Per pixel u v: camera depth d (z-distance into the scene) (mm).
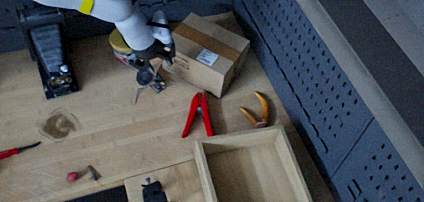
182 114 1359
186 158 1269
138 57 1177
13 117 1289
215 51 1366
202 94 1375
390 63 137
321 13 184
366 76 165
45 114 1307
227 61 1349
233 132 1339
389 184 993
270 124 1371
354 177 1119
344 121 1108
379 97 160
